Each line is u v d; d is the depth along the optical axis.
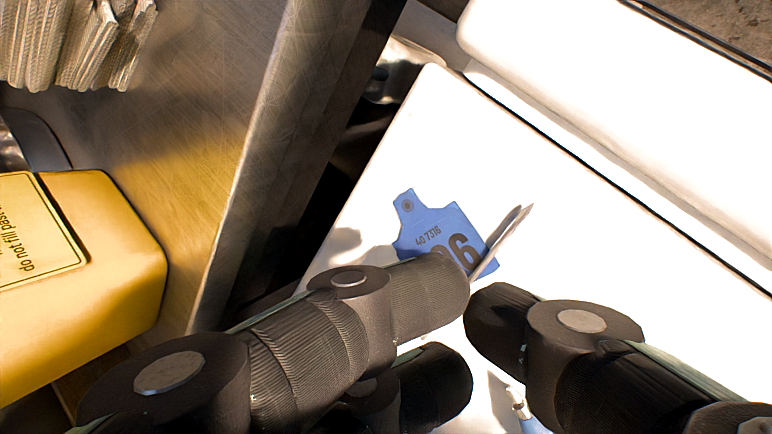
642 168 0.153
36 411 0.392
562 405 0.070
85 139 0.373
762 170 0.129
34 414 0.389
